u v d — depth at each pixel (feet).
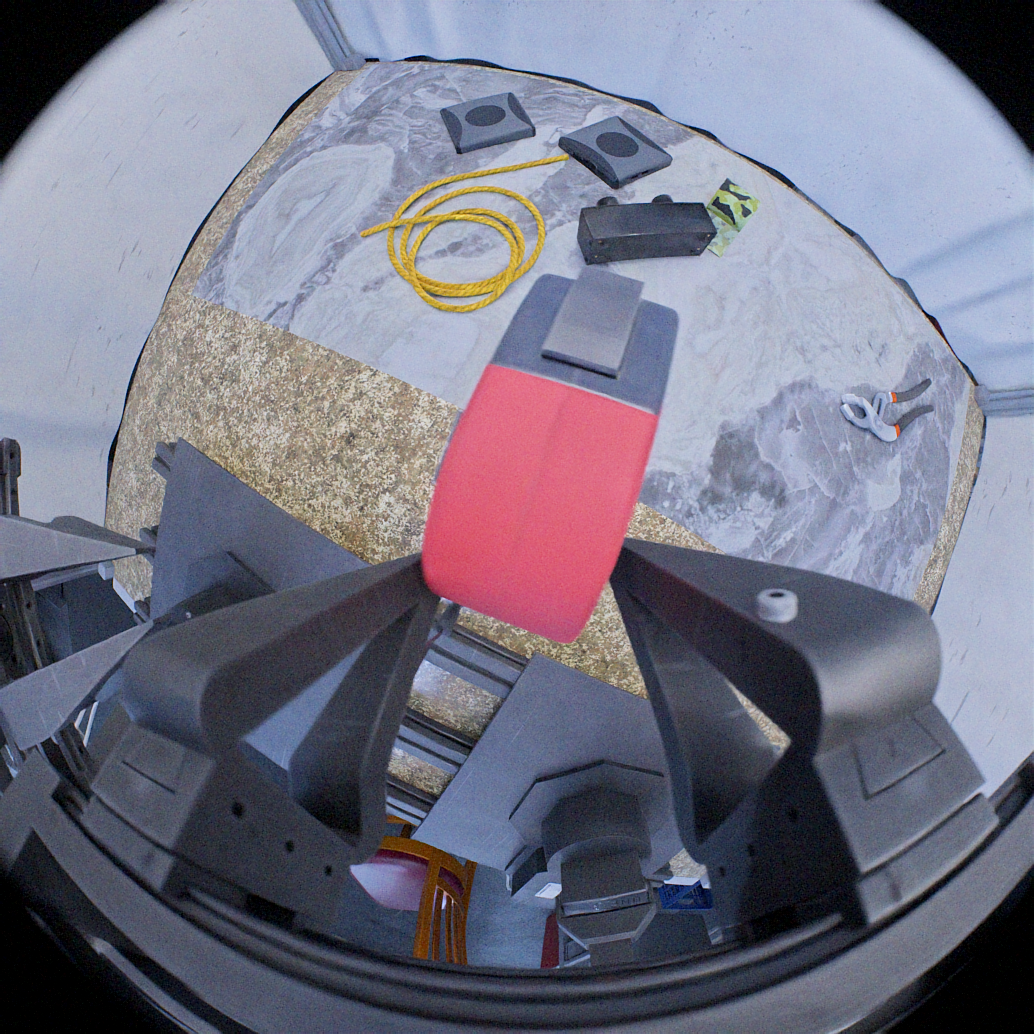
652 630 0.239
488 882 4.561
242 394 1.294
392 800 1.354
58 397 0.855
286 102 1.018
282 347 1.264
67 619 1.955
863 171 0.688
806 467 1.220
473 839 1.343
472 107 1.018
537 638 1.356
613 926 0.713
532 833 1.287
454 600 0.271
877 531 1.229
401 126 1.094
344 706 0.212
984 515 1.034
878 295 1.082
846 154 0.676
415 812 1.357
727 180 0.919
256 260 1.206
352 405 1.282
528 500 0.219
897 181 0.597
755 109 0.743
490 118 1.028
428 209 1.149
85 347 0.914
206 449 1.332
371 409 1.281
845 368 1.154
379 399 1.276
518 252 1.156
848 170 0.743
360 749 0.188
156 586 1.273
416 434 1.286
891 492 1.203
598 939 0.679
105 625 2.891
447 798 1.310
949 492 1.171
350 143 1.111
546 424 0.222
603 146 1.032
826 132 0.652
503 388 0.229
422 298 1.189
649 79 0.878
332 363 1.265
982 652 0.836
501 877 4.522
